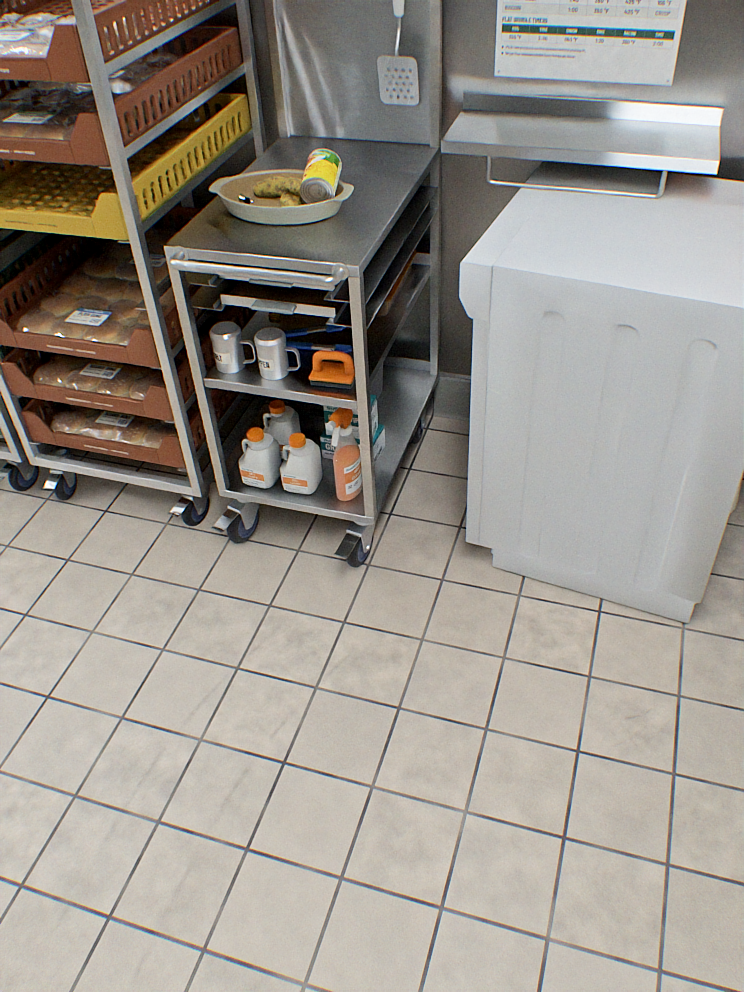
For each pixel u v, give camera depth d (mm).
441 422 2747
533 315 1729
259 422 2792
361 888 1652
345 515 2166
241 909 1631
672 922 1575
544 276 1663
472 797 1784
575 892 1626
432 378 2587
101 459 2687
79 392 2188
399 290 2259
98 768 1873
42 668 2085
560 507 2027
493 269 1701
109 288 2246
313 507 2184
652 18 1852
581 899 1616
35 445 2414
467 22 1979
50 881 1686
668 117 1969
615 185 1968
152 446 2282
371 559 2311
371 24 1990
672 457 1803
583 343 1720
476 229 2320
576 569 2135
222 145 2206
